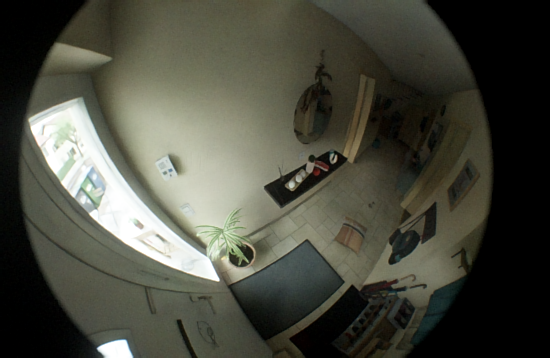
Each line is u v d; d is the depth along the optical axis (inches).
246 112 31.05
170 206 33.54
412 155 65.66
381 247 50.12
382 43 24.60
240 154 37.32
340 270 48.93
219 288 39.02
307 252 60.65
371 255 49.10
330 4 14.40
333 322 27.94
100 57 5.44
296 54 26.95
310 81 34.58
